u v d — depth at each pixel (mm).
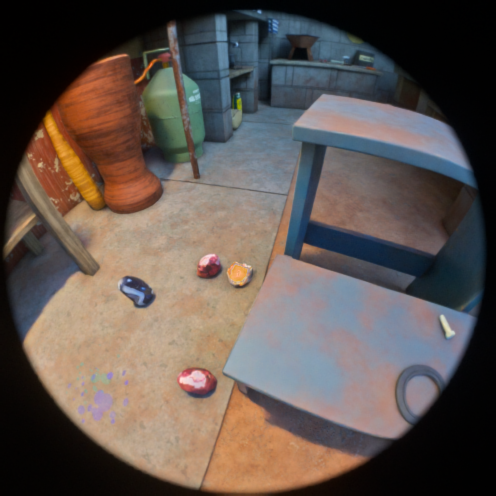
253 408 429
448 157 189
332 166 1144
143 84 1167
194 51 1017
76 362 481
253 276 653
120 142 698
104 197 875
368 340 291
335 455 357
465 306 318
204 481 333
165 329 546
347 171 1105
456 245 402
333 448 367
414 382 246
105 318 567
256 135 1465
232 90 1766
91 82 512
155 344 519
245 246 740
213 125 1318
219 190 987
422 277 520
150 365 484
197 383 411
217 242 757
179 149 1128
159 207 912
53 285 644
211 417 412
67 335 529
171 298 609
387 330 299
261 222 824
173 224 831
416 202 914
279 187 991
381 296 338
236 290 621
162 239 776
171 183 1046
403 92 1338
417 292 524
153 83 919
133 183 839
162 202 936
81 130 604
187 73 1116
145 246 754
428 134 236
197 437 386
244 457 367
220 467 354
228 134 1401
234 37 1438
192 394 443
